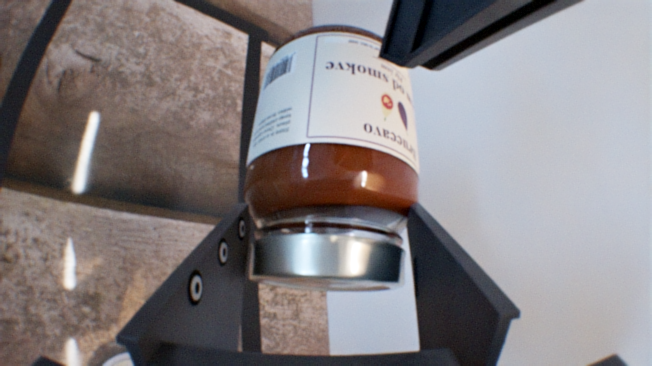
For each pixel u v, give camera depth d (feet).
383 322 1.212
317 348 1.334
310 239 0.319
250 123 1.413
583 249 0.744
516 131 0.970
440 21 0.236
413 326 1.113
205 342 0.223
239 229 0.341
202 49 1.314
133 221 0.943
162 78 1.141
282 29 1.753
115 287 0.839
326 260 0.310
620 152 0.695
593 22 0.768
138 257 0.923
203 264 0.235
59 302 0.691
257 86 1.500
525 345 0.804
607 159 0.726
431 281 0.286
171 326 0.172
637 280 0.592
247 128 1.394
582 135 0.796
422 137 1.251
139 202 0.974
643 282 0.575
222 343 0.262
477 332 0.181
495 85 1.048
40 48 0.772
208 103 1.277
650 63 0.609
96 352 0.724
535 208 0.884
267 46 1.624
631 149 0.667
